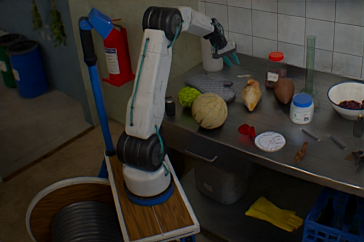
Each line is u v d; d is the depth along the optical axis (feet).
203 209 6.092
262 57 6.570
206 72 6.673
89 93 9.484
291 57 6.230
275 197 6.279
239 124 5.110
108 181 4.631
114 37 8.194
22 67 10.746
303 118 4.957
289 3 5.982
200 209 6.094
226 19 6.794
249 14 6.481
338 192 5.677
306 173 4.073
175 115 5.395
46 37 11.114
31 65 10.897
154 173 3.751
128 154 3.661
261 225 5.656
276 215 5.794
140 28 8.261
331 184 3.911
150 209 3.710
